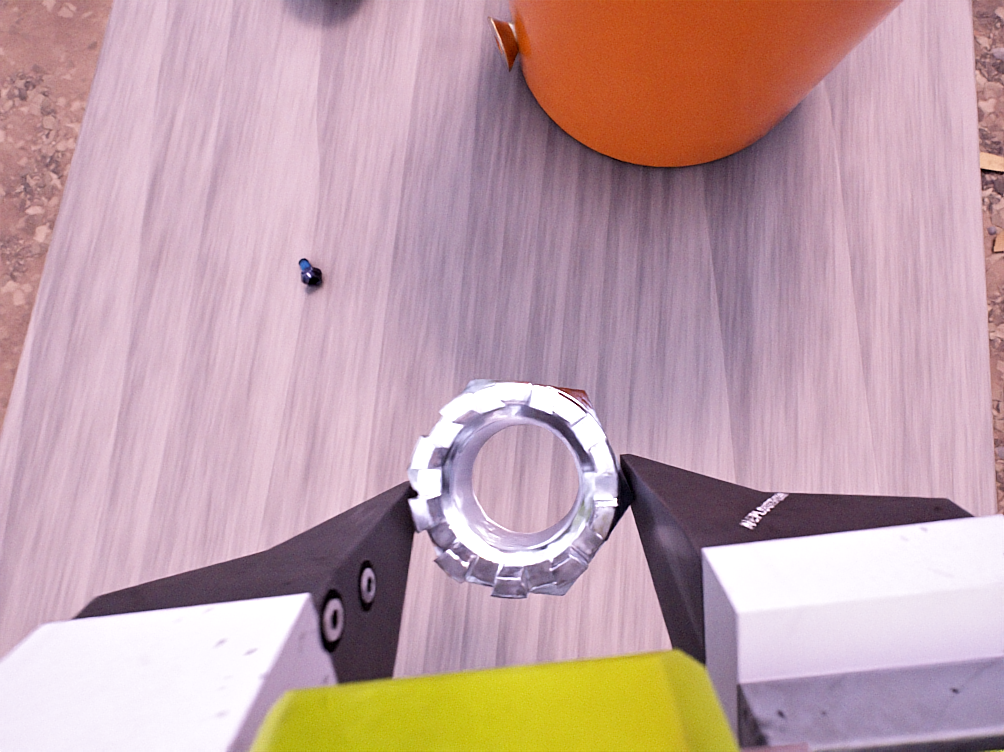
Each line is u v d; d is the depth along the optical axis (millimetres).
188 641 64
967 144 323
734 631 59
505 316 312
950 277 309
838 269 311
